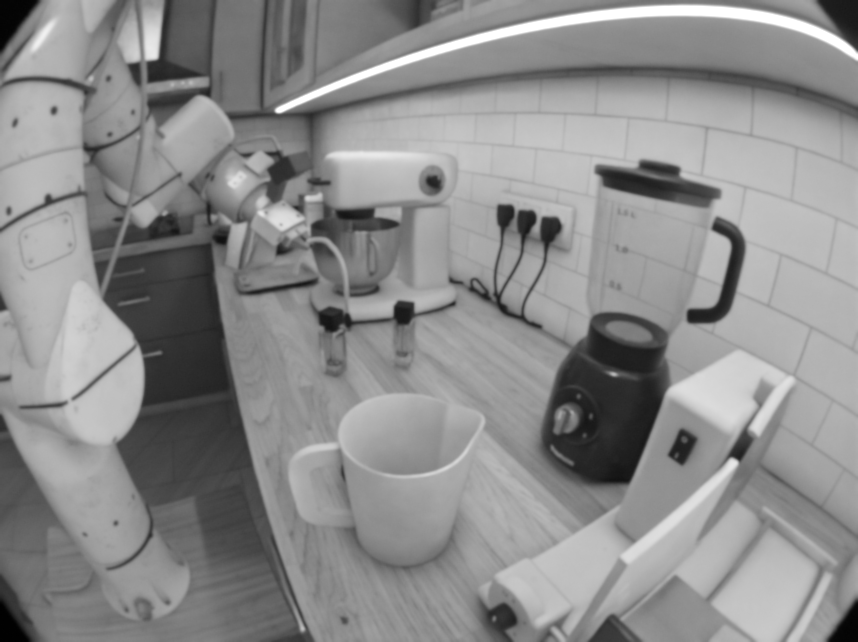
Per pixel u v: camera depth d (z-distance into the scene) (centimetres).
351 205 84.0
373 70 81.4
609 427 45.5
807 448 41.6
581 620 22.5
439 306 96.7
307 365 72.8
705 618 25.3
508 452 54.5
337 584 35.4
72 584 39.8
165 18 155.2
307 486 35.2
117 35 23.7
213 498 64.1
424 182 89.1
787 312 43.8
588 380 47.0
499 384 70.0
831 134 31.2
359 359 75.7
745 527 37.1
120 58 32.7
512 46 56.6
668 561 26.6
